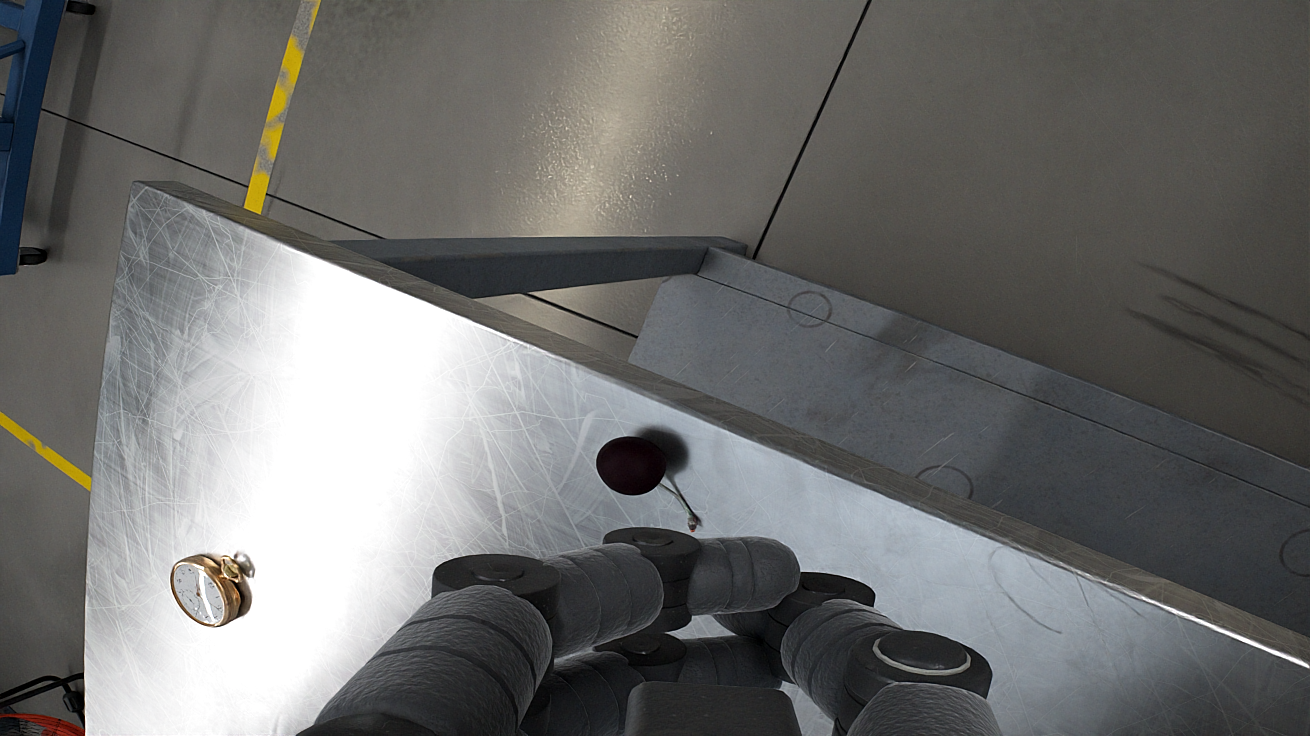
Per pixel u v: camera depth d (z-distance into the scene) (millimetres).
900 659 147
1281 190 926
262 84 1507
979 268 1095
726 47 1160
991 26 1019
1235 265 968
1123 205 1007
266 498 412
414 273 555
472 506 360
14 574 2318
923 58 1062
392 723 95
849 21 1087
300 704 441
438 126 1373
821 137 1138
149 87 1635
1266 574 865
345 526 394
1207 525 883
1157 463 893
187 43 1567
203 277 398
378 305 357
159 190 401
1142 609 261
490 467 351
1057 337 1074
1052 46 996
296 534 409
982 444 967
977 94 1046
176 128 1623
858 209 1140
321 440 387
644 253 882
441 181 1393
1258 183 936
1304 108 893
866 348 998
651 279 1283
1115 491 918
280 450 400
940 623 290
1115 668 268
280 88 1490
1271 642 250
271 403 396
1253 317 971
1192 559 896
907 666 146
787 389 1047
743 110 1172
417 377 357
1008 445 956
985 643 284
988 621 282
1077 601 269
